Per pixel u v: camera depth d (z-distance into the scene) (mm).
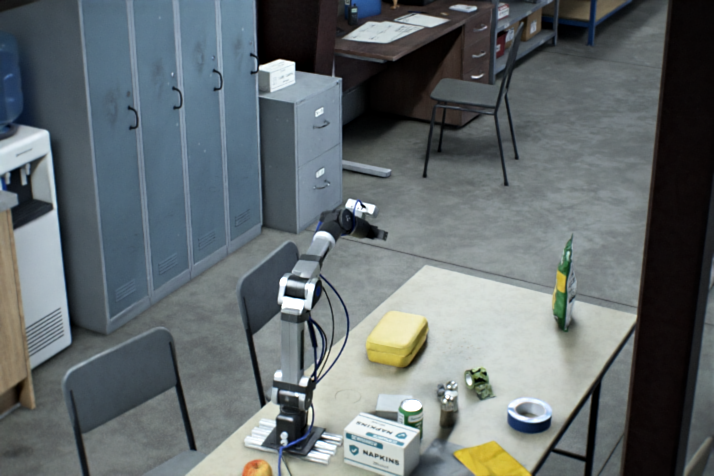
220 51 5438
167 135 5199
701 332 2045
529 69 8814
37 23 4672
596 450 4320
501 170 6910
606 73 8732
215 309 5319
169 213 5322
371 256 5835
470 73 7503
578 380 3370
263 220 6147
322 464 2993
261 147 5991
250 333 3745
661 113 1866
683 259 1932
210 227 5638
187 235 5480
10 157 4459
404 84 7639
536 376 3390
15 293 4347
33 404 4550
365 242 5985
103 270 4976
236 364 4877
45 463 4226
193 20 5209
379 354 3435
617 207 6411
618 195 6567
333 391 3313
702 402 4617
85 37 4604
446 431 3132
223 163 5635
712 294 5467
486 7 7505
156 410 4554
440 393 3257
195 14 5213
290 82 6066
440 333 3621
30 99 4835
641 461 2102
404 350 3404
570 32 9814
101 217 4899
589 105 8033
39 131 4606
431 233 6089
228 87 5551
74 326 5164
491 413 3212
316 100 5989
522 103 8065
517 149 7236
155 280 5322
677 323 1976
